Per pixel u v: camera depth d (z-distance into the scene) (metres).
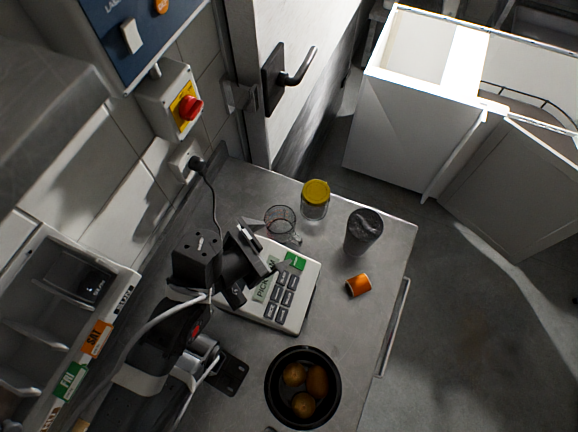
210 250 0.476
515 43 1.506
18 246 0.472
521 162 1.335
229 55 0.807
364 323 0.809
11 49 0.238
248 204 0.947
